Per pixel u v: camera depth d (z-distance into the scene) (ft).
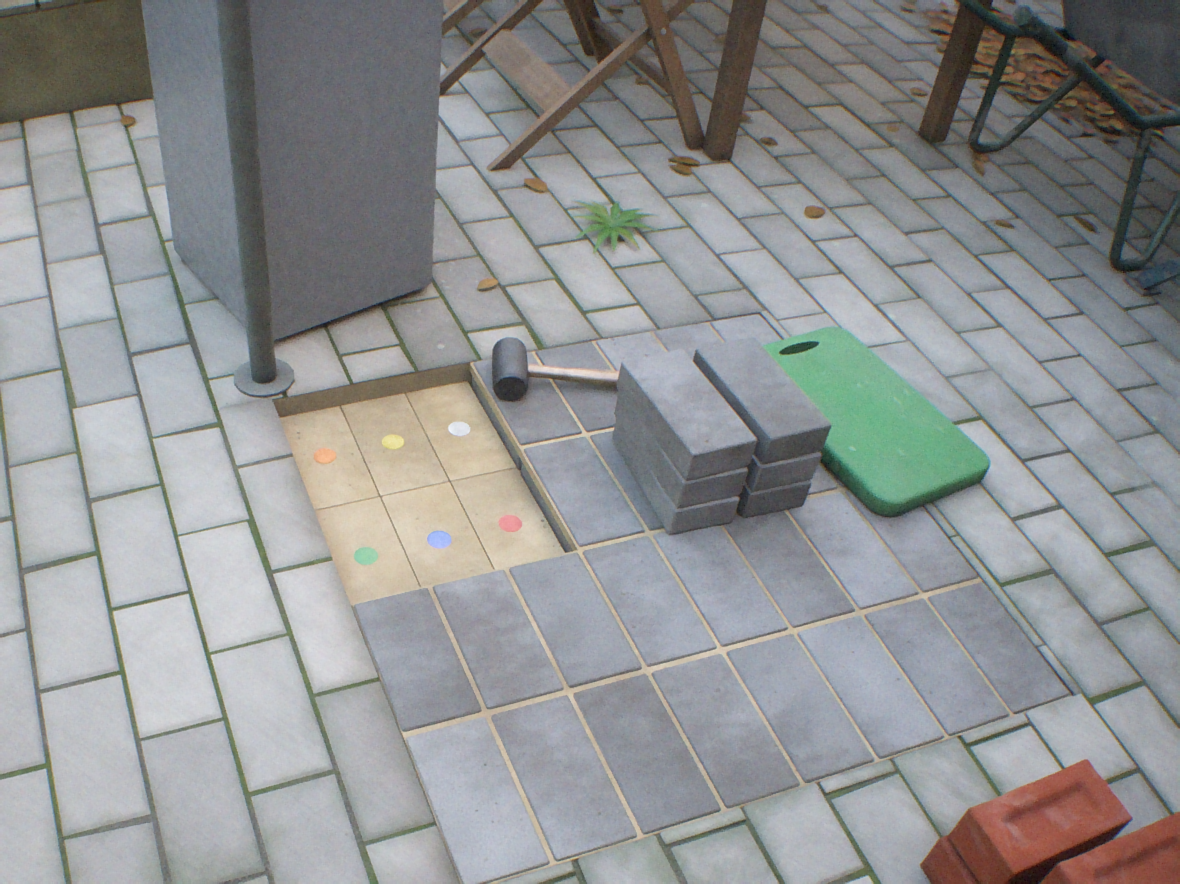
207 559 5.064
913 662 4.832
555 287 6.486
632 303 6.430
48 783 4.335
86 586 4.950
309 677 4.688
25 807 4.253
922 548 5.271
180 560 5.072
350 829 4.247
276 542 5.144
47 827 4.203
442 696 4.637
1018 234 7.212
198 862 4.141
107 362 5.933
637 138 7.712
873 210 7.266
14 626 4.790
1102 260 7.098
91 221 6.821
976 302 6.660
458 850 4.203
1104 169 7.993
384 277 6.108
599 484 5.446
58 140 7.514
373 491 5.567
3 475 5.368
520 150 7.264
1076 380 6.201
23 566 5.014
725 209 7.155
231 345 6.037
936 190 7.522
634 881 4.151
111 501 5.275
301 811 4.285
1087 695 4.769
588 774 4.427
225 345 6.036
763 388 5.182
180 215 6.169
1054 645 4.928
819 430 5.041
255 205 4.992
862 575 5.143
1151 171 8.077
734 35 6.867
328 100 5.106
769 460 5.079
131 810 4.265
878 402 5.762
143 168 7.254
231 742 4.482
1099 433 5.904
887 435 5.598
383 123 5.375
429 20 5.087
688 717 4.611
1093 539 5.385
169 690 4.612
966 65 7.502
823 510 5.401
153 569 5.017
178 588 4.953
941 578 5.154
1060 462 5.729
